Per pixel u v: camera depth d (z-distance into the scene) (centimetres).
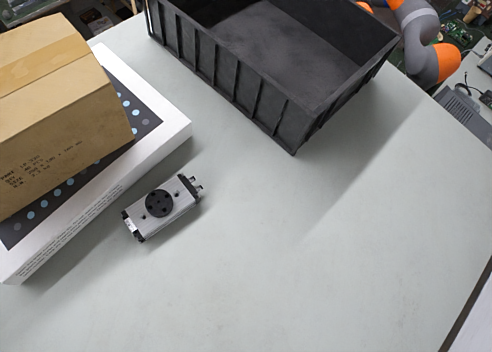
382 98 59.2
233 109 53.7
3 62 31.9
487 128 81.5
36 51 33.0
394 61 157.3
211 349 38.7
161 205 41.7
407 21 99.2
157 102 47.2
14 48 32.9
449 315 43.7
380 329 41.9
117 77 48.4
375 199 50.1
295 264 44.4
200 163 48.9
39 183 37.1
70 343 36.7
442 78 92.4
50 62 32.5
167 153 47.8
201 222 45.3
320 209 48.2
